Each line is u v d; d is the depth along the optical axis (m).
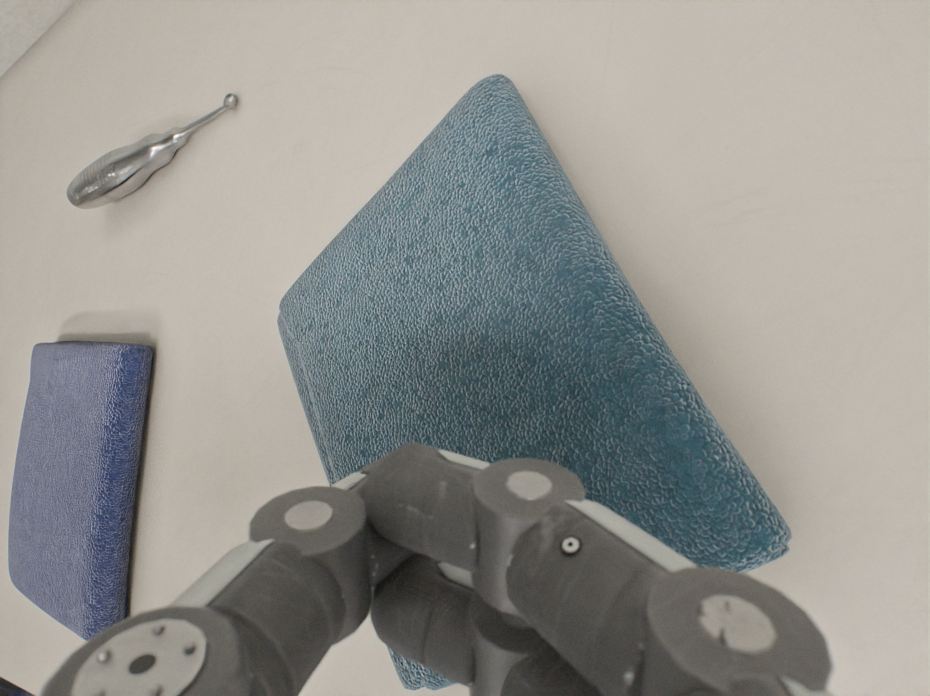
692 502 0.170
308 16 0.330
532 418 0.200
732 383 0.191
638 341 0.185
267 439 0.325
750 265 0.190
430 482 0.112
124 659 0.082
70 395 0.411
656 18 0.214
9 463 0.535
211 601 0.097
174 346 0.387
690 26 0.207
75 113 0.504
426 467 0.115
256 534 0.114
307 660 0.100
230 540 0.338
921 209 0.166
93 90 0.486
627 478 0.181
